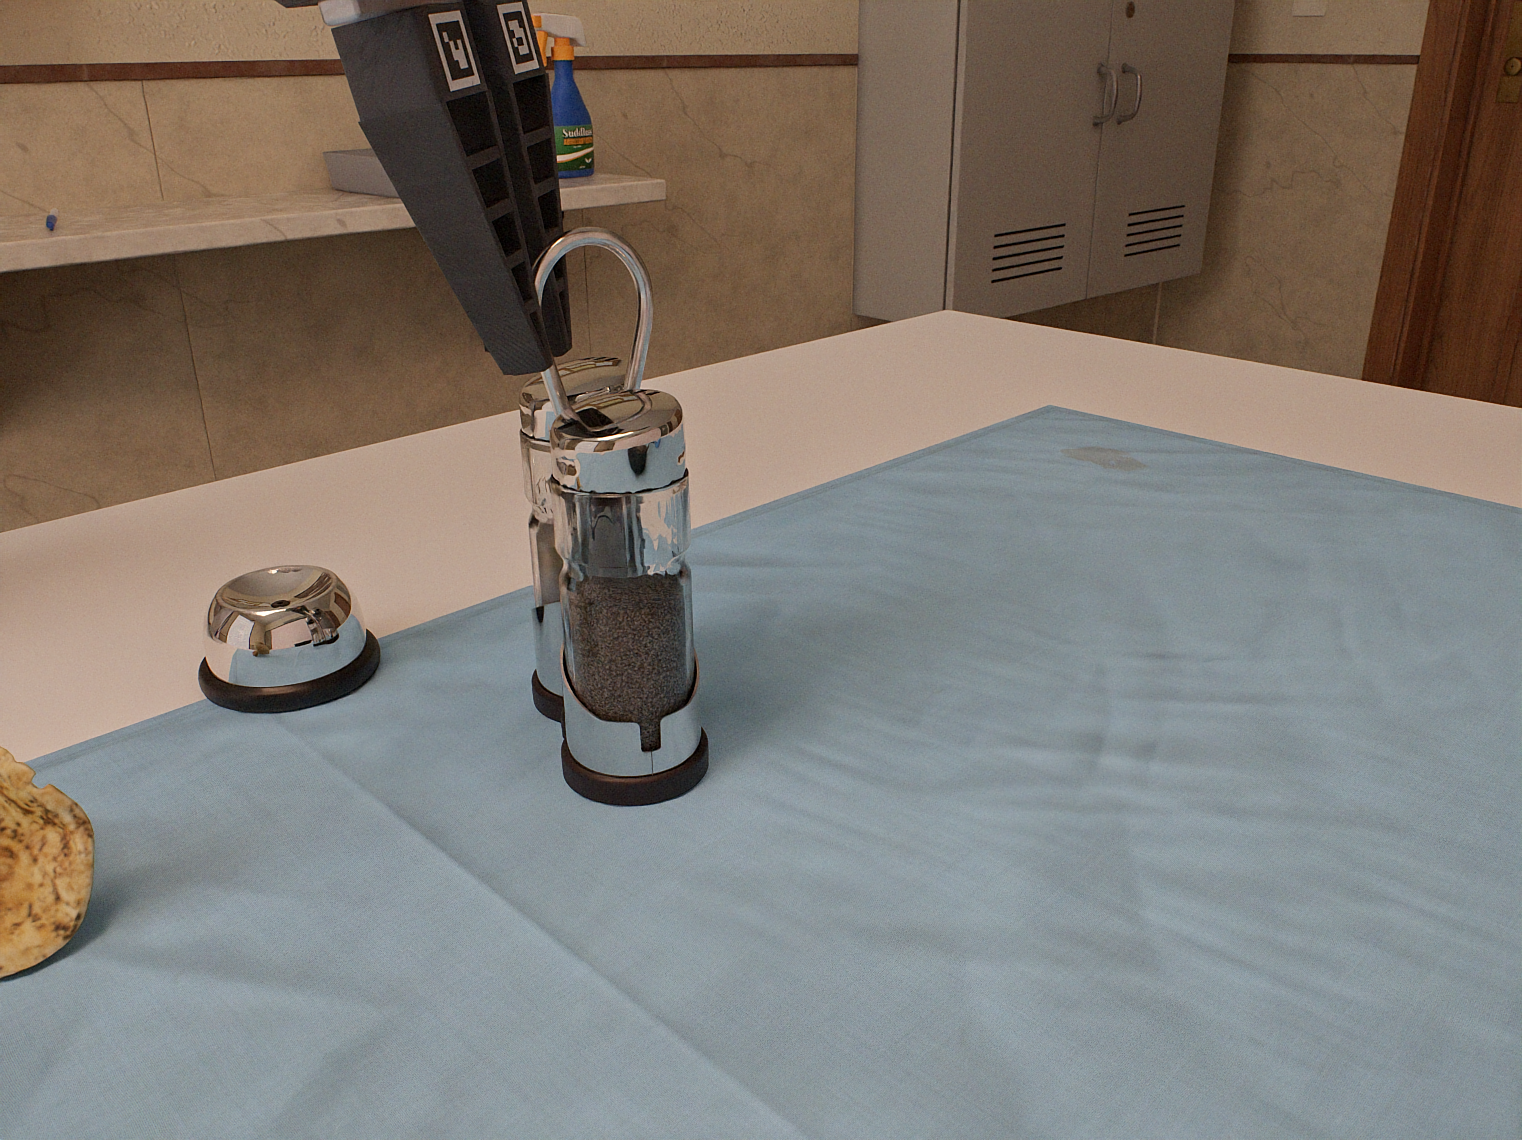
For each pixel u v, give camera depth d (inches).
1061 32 91.18
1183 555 22.09
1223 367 35.30
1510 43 105.76
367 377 72.00
